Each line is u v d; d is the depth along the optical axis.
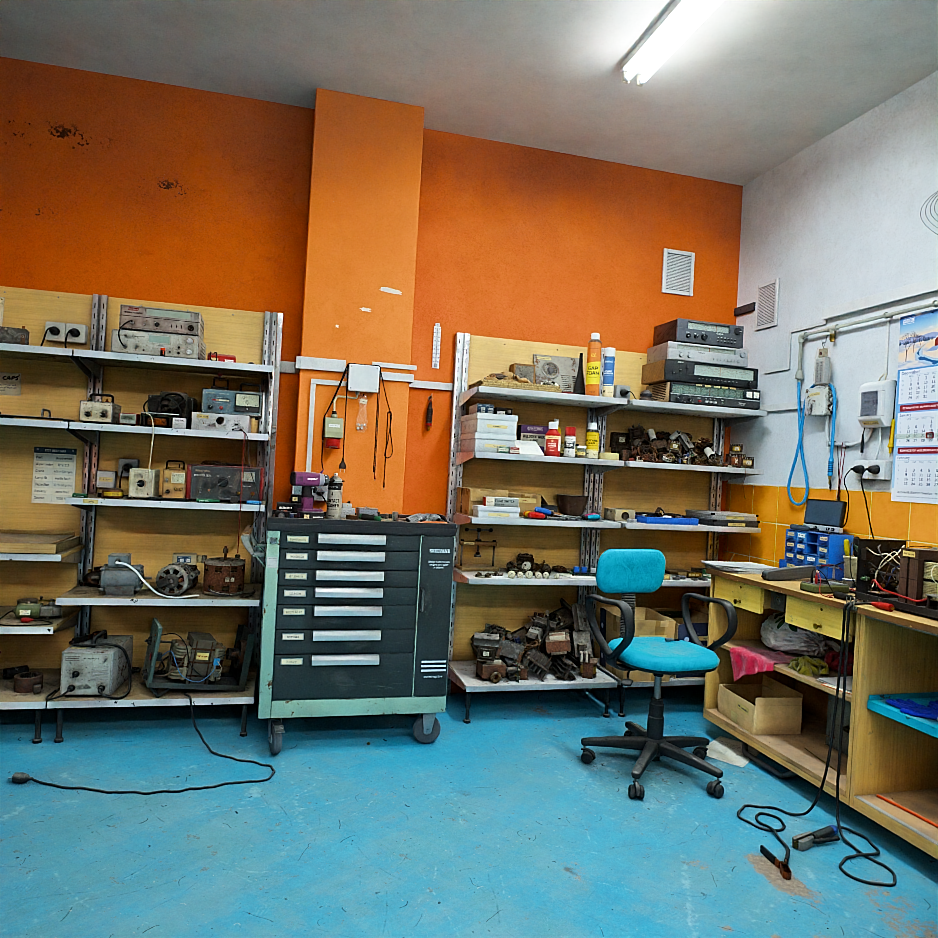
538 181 3.856
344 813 2.404
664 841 2.328
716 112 3.366
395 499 3.457
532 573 3.441
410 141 3.453
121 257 3.331
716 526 3.686
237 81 3.320
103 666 2.875
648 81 3.136
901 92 3.088
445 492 3.746
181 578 3.009
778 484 3.749
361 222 3.397
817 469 3.478
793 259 3.723
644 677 3.513
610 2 2.622
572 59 3.002
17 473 3.202
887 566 2.608
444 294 3.731
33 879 1.924
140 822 2.263
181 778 2.592
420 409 3.706
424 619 2.990
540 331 3.869
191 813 2.341
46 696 2.839
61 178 3.260
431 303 3.713
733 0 2.569
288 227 3.524
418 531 2.976
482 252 3.780
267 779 2.615
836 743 2.880
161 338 3.049
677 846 2.300
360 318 3.402
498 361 3.780
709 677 3.330
